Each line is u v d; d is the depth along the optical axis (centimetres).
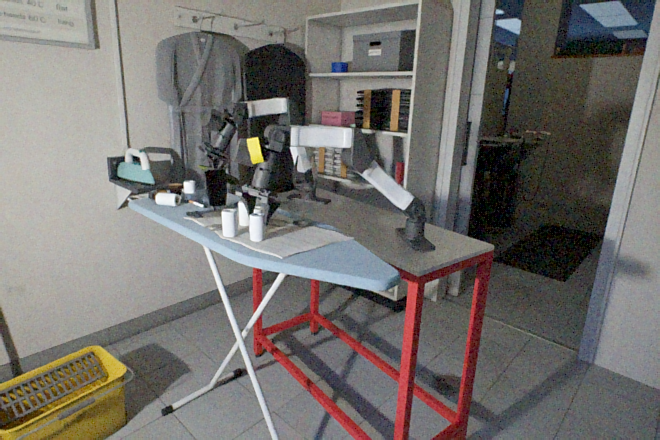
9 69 159.6
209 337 220.6
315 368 198.4
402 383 120.7
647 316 191.2
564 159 538.7
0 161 163.3
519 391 187.7
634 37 950.3
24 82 163.9
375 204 289.6
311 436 158.4
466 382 145.0
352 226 146.8
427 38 215.2
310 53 267.1
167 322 232.9
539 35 545.0
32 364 186.0
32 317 182.8
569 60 516.3
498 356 213.4
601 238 415.5
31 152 170.3
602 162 510.0
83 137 183.3
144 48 194.8
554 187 552.6
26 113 166.4
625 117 486.4
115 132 192.8
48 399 157.6
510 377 197.2
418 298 112.6
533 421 170.1
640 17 751.6
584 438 162.3
